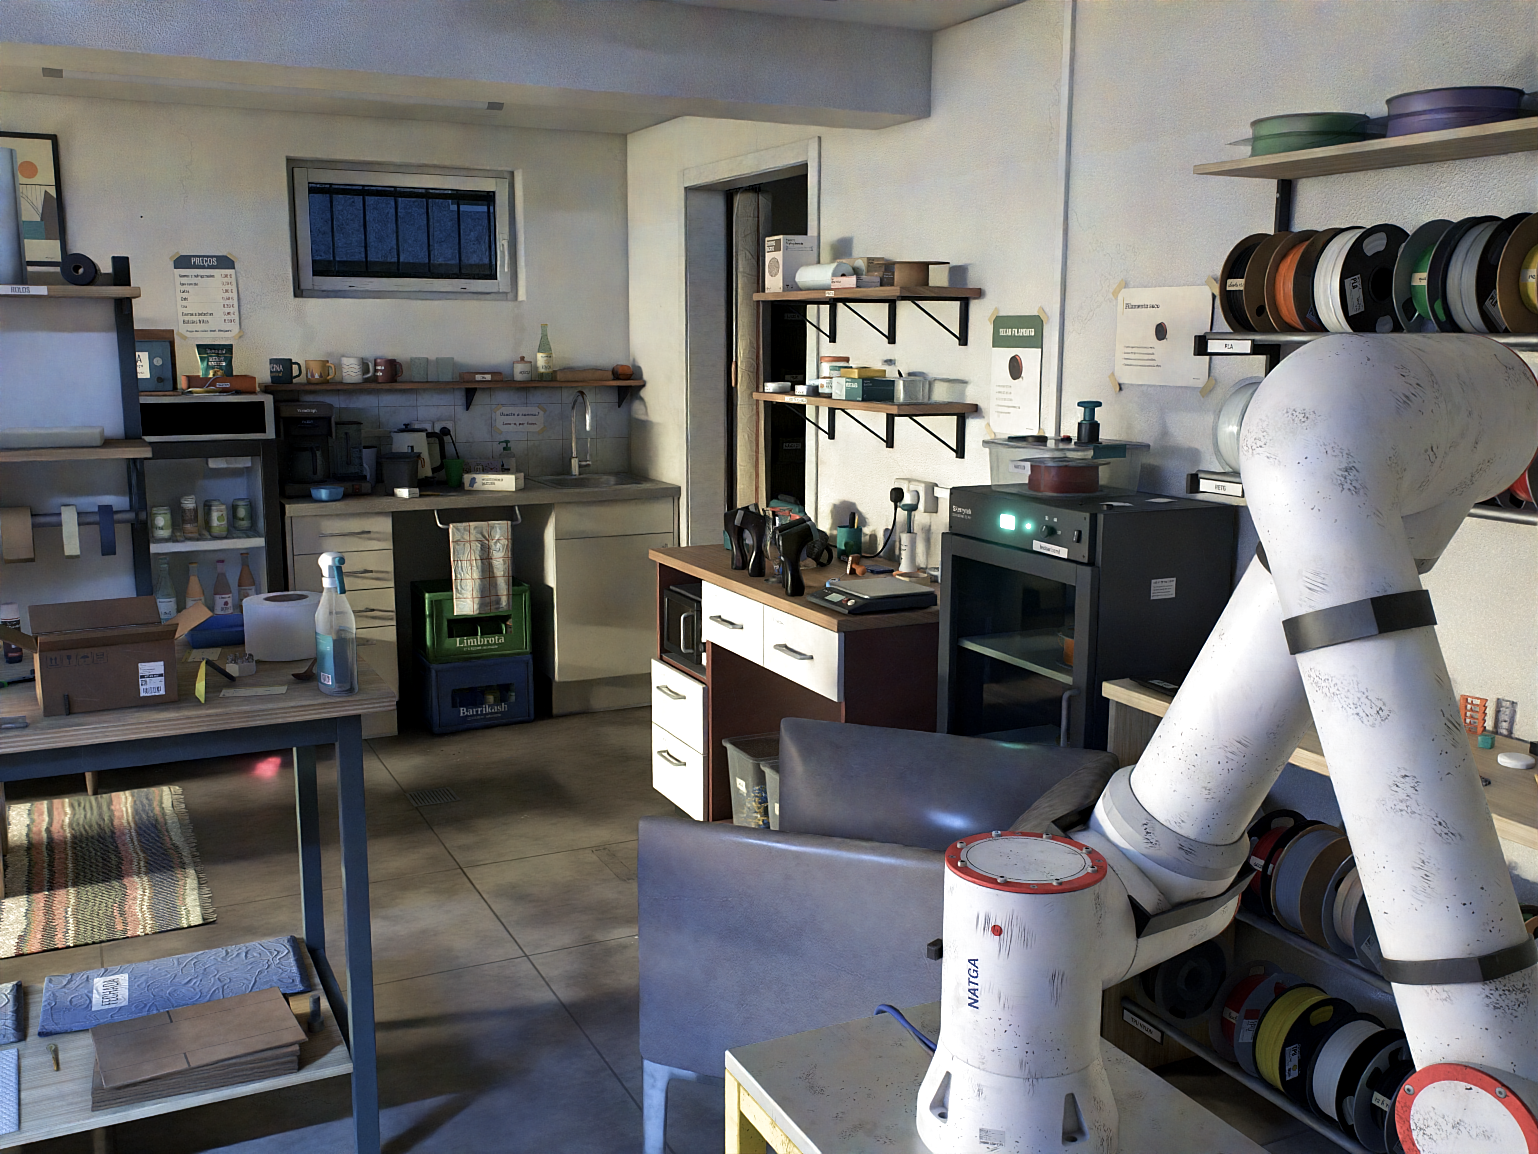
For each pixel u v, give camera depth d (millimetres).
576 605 5585
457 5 3326
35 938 3604
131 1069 2447
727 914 2315
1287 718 1007
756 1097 1145
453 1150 2691
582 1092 2895
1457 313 2256
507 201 5859
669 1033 2396
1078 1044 1021
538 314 5909
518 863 4126
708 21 3595
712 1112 2823
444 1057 3032
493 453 5908
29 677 2517
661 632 4435
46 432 2531
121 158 5159
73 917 3732
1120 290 3253
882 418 4255
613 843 4287
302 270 5557
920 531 4109
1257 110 2862
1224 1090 2915
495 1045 3083
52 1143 2714
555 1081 2937
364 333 5619
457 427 5827
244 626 2704
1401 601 798
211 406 4867
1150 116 3138
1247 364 2934
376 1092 2598
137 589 2788
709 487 5656
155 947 3564
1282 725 1010
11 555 2558
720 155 5140
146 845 4247
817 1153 1051
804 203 6300
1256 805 1059
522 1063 3008
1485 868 785
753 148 4898
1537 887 2431
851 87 3795
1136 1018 2882
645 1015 2412
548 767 5026
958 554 3236
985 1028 1019
